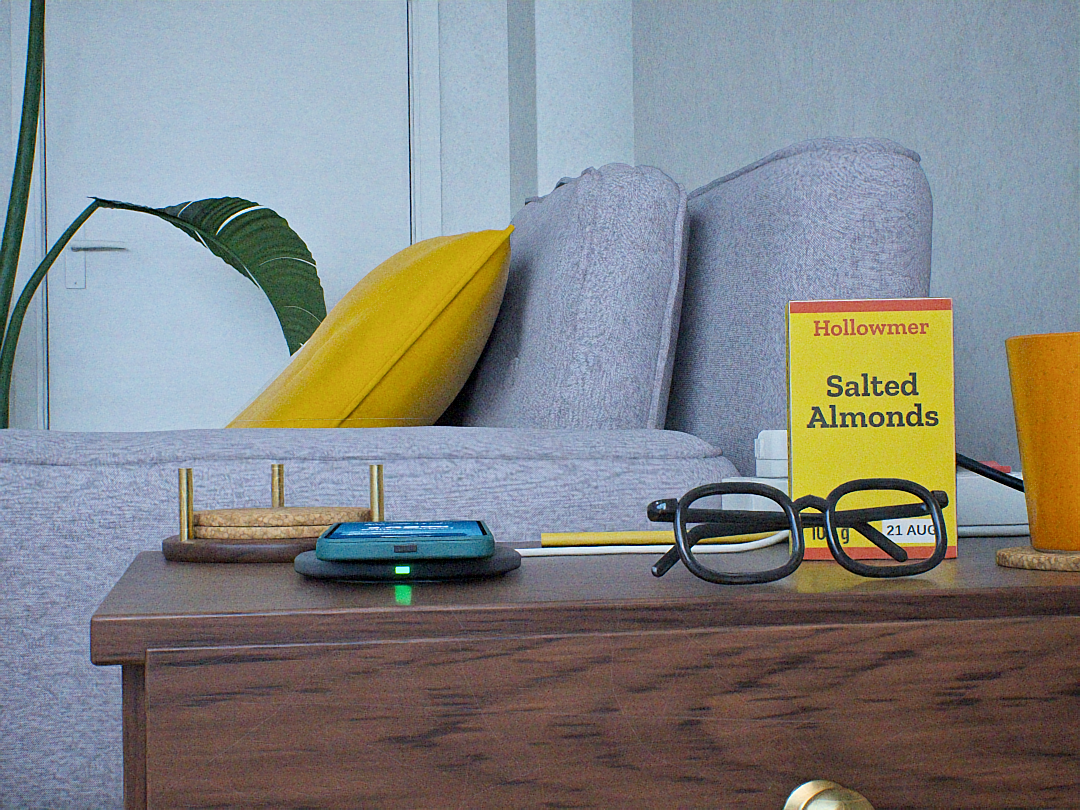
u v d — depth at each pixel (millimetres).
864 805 685
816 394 892
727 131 2396
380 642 684
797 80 2102
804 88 2078
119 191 4077
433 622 694
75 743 1068
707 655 704
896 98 1795
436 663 687
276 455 1101
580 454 1134
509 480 1118
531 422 1308
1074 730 726
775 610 715
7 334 3687
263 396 1534
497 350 1471
